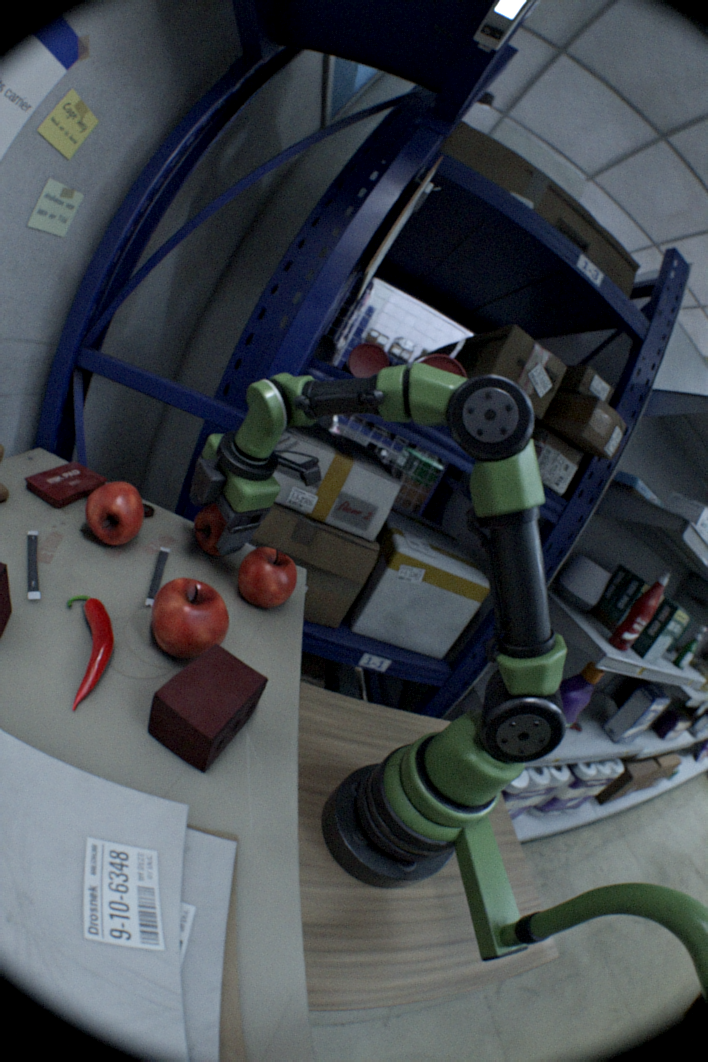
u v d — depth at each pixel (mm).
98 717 168
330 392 288
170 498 1167
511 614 255
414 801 264
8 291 236
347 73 508
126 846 97
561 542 776
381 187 352
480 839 243
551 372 605
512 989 305
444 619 860
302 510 719
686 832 1014
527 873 309
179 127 254
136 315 612
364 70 548
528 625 248
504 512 240
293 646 359
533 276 753
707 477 921
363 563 763
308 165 809
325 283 398
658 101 380
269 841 156
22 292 264
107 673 204
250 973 65
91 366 390
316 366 575
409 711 1118
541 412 637
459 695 914
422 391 253
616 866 816
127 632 251
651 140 617
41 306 319
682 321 1745
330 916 204
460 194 501
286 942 92
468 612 861
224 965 63
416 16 124
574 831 1027
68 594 239
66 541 289
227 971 60
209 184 523
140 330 665
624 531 986
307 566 749
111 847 91
